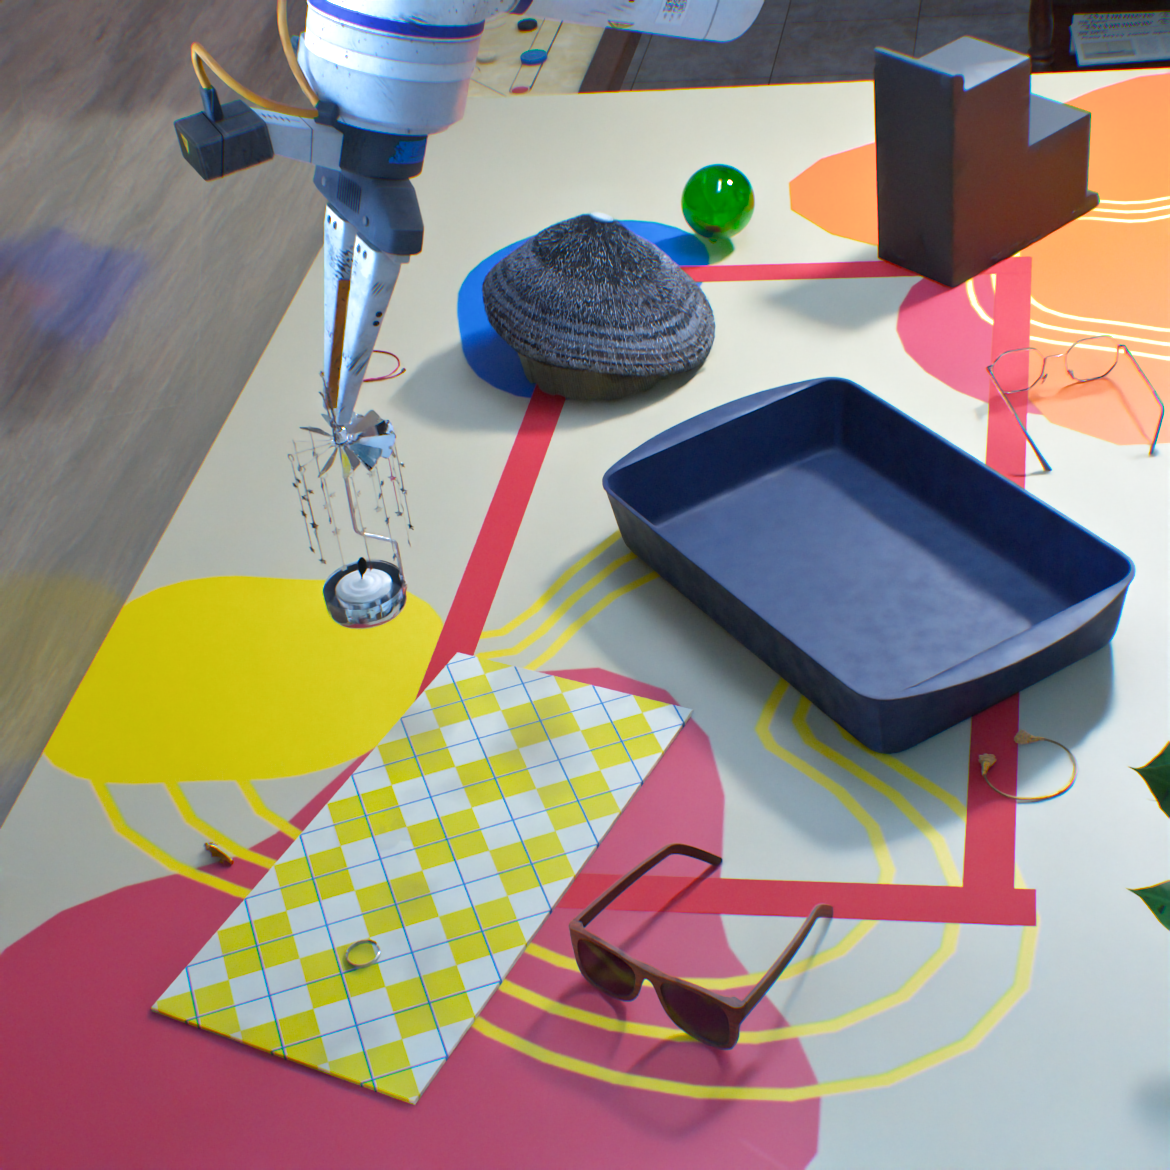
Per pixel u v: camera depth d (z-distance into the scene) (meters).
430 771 1.655
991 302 2.144
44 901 1.593
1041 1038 1.375
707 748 1.644
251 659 1.807
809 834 1.553
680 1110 1.362
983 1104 1.338
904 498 1.877
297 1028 1.453
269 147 1.176
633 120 2.604
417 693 1.742
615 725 1.673
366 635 1.815
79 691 1.799
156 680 1.799
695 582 1.748
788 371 2.082
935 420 1.980
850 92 2.594
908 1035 1.390
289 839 1.616
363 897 1.550
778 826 1.564
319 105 1.172
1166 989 1.395
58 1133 1.409
